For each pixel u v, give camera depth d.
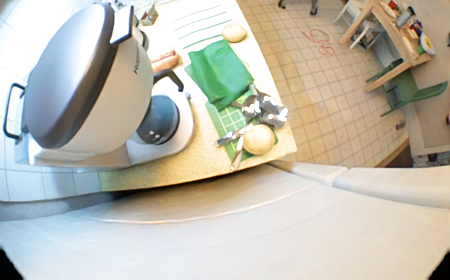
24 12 0.119
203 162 0.387
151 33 0.515
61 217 0.150
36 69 0.103
